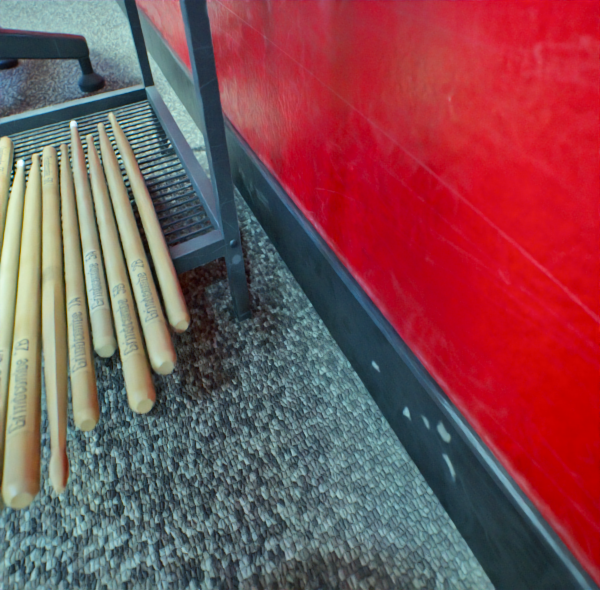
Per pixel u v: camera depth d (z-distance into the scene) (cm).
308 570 26.3
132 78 86.4
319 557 26.8
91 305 27.2
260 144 44.2
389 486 29.6
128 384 22.5
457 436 24.4
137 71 89.2
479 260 19.6
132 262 29.8
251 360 37.3
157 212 39.3
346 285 32.6
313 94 30.0
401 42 20.2
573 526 19.0
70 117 54.6
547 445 19.0
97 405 22.3
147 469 30.9
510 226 17.4
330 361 37.0
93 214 36.0
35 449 20.3
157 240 31.9
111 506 29.2
